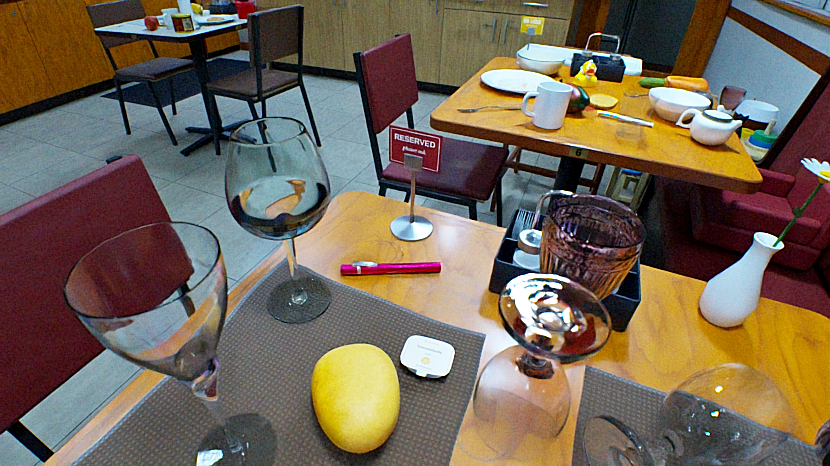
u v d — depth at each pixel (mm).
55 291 555
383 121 1342
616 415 382
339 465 347
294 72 4061
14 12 2800
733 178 789
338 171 2353
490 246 599
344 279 540
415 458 351
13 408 521
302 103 3301
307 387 408
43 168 2392
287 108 3205
